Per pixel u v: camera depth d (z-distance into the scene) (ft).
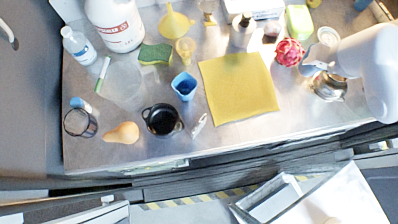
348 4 2.871
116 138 2.211
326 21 2.776
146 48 2.526
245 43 2.535
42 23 2.337
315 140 5.100
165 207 5.124
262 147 5.507
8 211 1.351
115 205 4.187
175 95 2.482
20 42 1.859
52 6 2.627
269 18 2.739
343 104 2.488
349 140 5.065
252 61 2.582
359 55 1.072
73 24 2.709
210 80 2.518
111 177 4.001
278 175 4.901
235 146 2.353
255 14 2.604
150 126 2.360
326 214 2.543
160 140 2.359
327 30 2.689
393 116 0.991
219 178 5.326
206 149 2.344
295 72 2.575
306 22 2.589
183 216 5.085
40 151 2.072
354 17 2.815
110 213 3.875
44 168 2.098
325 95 2.274
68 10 2.532
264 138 2.379
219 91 2.488
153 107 2.268
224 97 2.468
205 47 2.634
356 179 2.649
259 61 2.585
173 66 2.568
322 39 2.669
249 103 2.459
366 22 2.803
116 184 4.190
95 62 2.573
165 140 2.360
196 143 2.357
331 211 2.551
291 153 5.426
